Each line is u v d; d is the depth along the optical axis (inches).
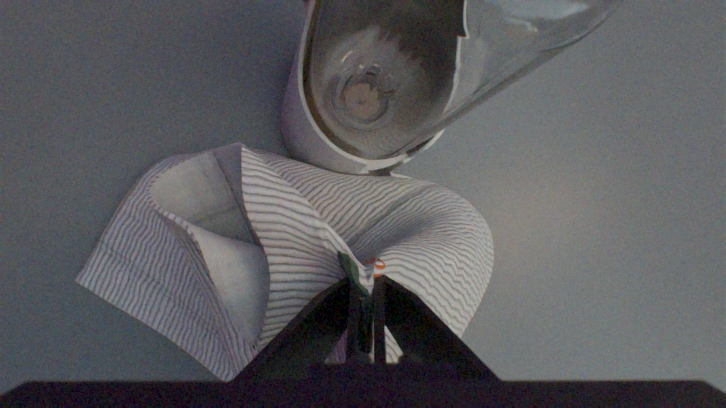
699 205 13.82
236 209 7.30
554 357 12.31
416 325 5.14
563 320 12.48
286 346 4.76
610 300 12.85
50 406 2.79
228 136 11.10
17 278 9.85
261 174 5.73
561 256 12.66
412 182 9.84
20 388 2.88
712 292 13.60
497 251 12.27
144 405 2.79
